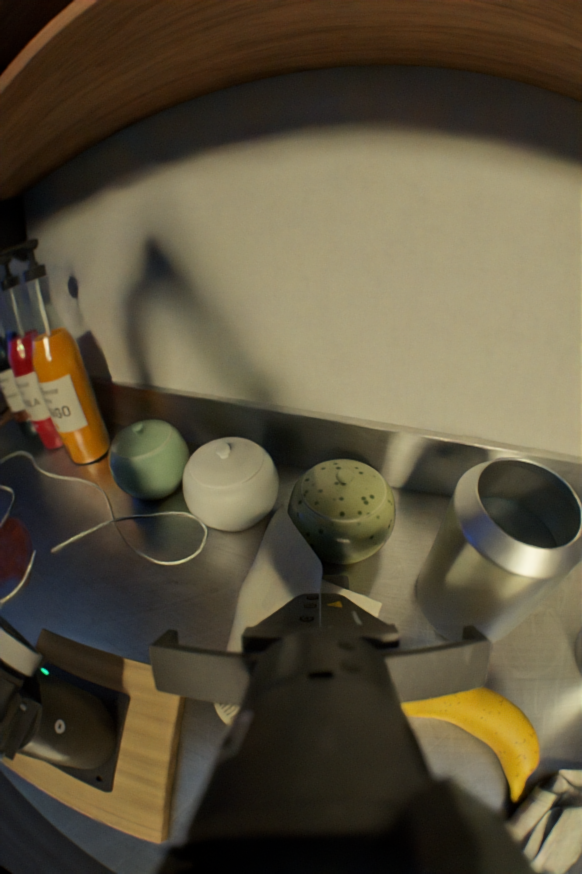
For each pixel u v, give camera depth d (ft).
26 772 0.231
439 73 0.484
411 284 0.873
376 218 0.802
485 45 0.294
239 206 0.902
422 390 1.038
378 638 0.381
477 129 0.552
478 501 0.591
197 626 0.773
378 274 0.891
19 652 0.274
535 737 0.342
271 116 0.703
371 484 0.909
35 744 0.216
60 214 1.108
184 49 0.386
